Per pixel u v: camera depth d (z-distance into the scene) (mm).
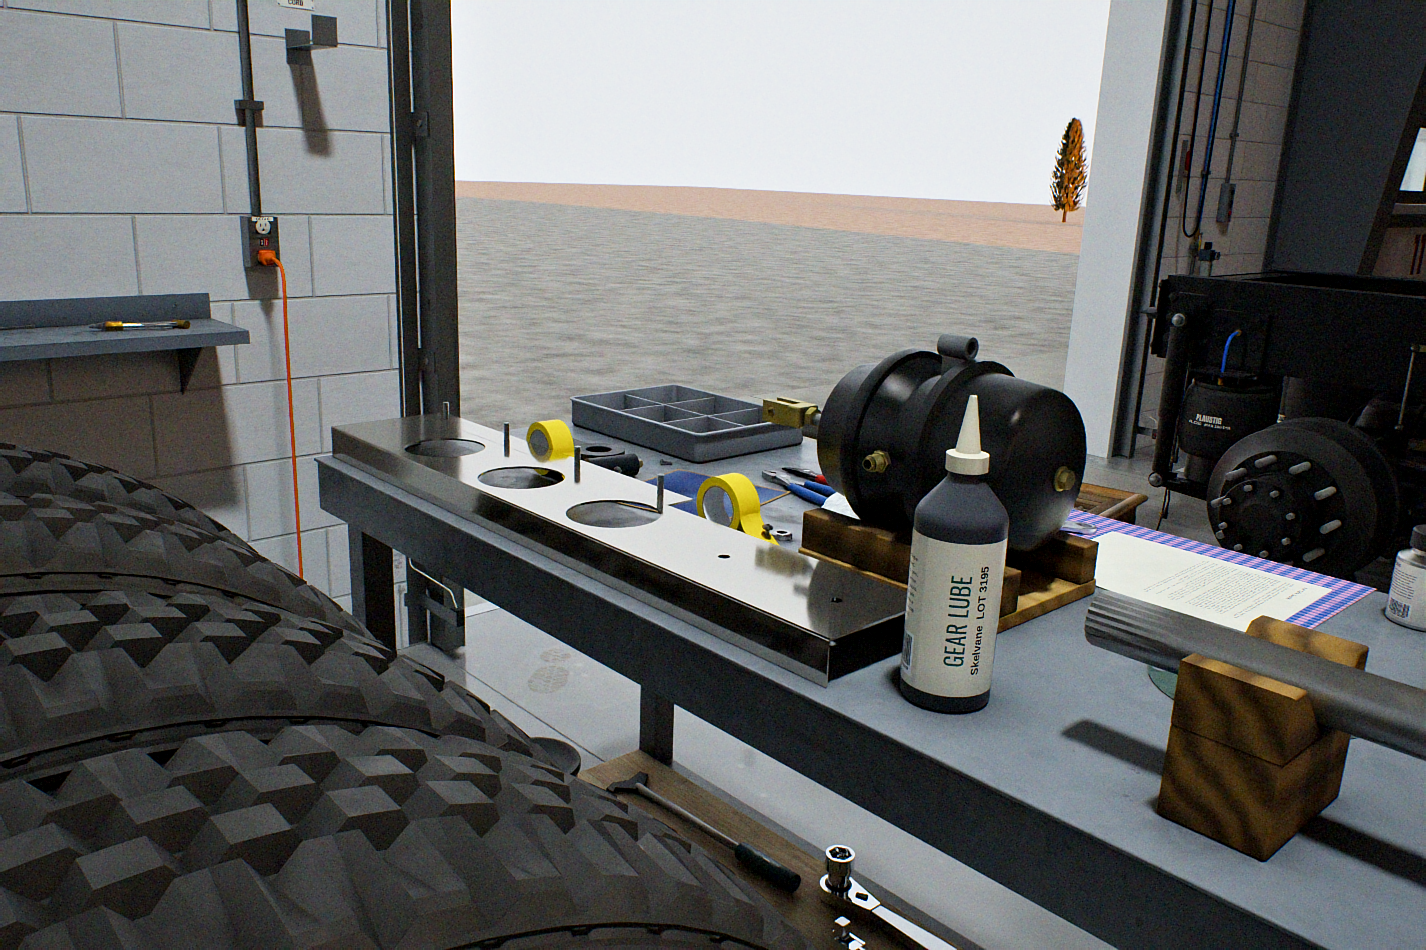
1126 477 5477
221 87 2591
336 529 3024
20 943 474
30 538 984
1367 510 2941
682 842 749
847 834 2415
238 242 2691
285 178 2733
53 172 2403
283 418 2859
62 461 1293
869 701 1001
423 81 2841
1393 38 6082
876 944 1766
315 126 2754
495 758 729
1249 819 784
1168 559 1410
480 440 1685
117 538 1029
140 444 2641
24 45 2319
